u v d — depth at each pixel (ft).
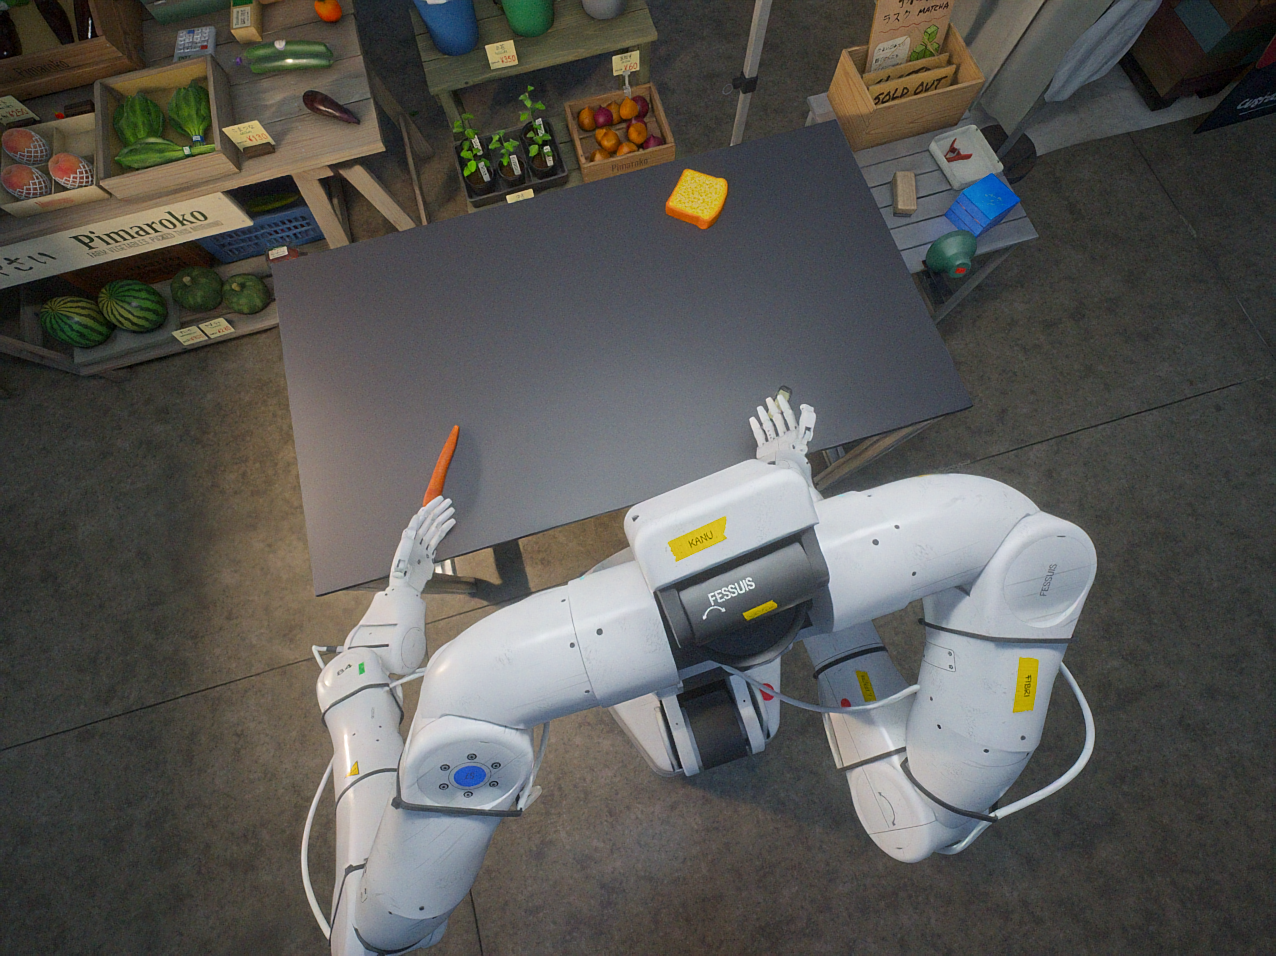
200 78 4.667
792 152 3.936
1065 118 7.202
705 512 1.140
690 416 3.443
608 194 3.880
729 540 1.155
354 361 3.592
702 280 3.688
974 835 1.554
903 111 4.406
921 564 1.302
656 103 5.755
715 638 1.210
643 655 1.252
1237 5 6.053
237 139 4.373
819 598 1.369
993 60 6.366
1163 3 6.698
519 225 3.830
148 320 6.052
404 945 1.498
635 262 3.734
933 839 1.536
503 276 3.729
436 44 5.437
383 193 5.283
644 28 5.537
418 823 1.307
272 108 4.631
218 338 6.298
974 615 1.390
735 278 3.686
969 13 6.520
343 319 3.673
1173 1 6.598
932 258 4.129
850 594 1.283
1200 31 6.427
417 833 1.315
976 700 1.403
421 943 1.661
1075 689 1.548
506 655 1.264
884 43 4.439
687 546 1.142
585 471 3.368
